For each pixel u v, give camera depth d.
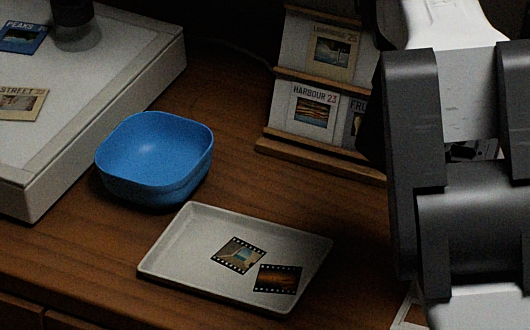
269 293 1.350
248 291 1.354
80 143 1.465
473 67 0.856
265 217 1.430
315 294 1.349
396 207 0.830
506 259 0.840
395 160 0.830
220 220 1.424
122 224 1.437
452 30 0.877
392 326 1.311
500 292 0.840
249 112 1.551
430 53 0.840
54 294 1.383
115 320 1.362
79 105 1.490
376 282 1.355
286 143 1.491
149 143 1.505
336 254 1.386
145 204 1.434
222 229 1.417
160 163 1.492
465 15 0.897
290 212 1.433
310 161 1.473
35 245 1.424
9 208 1.437
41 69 1.539
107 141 1.464
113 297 1.365
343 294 1.347
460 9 0.906
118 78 1.514
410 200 0.830
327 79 1.456
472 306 0.842
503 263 0.843
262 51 1.629
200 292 1.352
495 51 0.853
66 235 1.431
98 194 1.472
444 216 0.830
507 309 0.842
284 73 1.473
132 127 1.492
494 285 0.852
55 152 1.434
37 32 1.586
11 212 1.440
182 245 1.405
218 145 1.515
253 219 1.409
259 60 1.611
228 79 1.596
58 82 1.520
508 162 0.840
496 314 0.843
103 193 1.473
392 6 0.984
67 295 1.375
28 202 1.418
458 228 0.830
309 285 1.358
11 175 1.413
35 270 1.398
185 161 1.489
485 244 0.833
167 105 1.570
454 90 0.862
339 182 1.460
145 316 1.344
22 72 1.537
